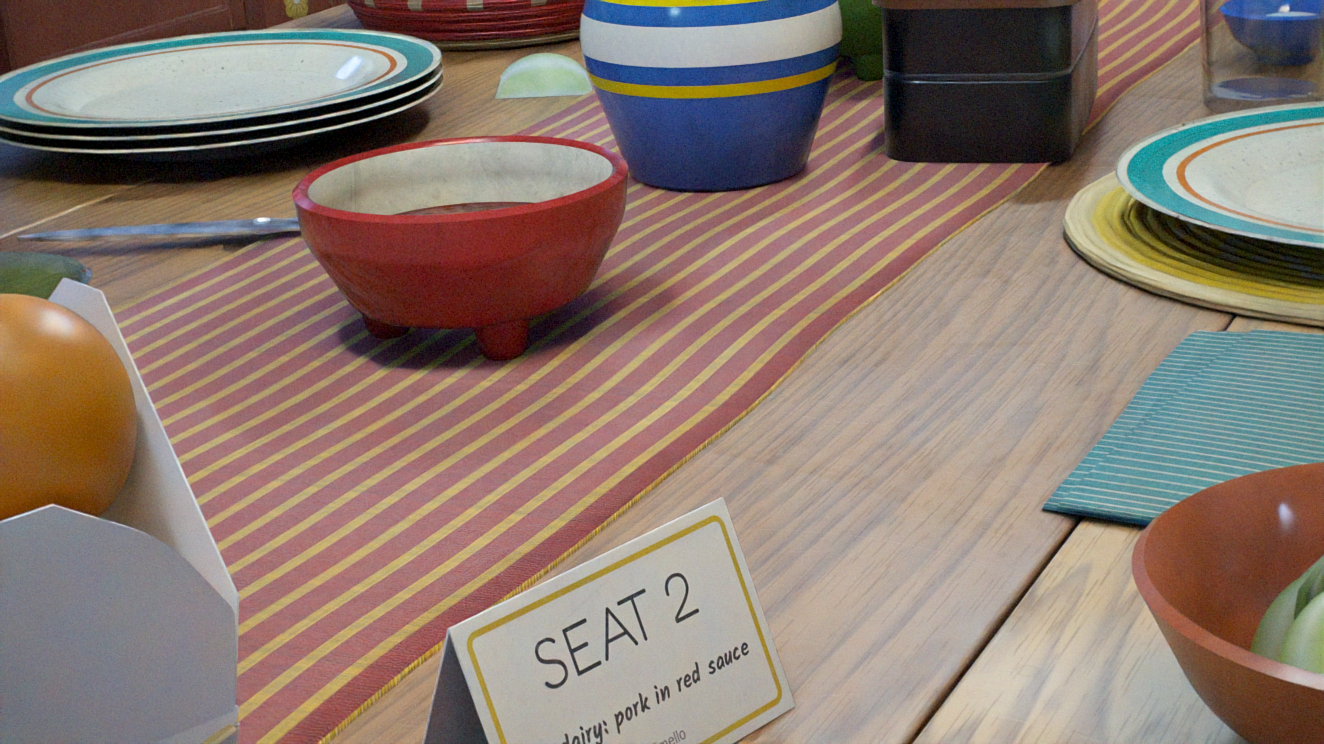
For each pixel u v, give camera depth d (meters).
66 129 1.142
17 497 0.416
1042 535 0.643
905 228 0.954
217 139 1.130
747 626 0.545
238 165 1.150
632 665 0.518
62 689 0.395
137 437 0.448
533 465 0.712
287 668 0.583
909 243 0.932
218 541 0.669
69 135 1.119
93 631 0.393
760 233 0.960
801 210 0.993
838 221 0.971
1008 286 0.874
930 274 0.896
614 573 0.520
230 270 0.952
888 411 0.748
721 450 0.722
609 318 0.857
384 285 0.793
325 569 0.643
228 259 0.969
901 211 0.981
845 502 0.675
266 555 0.656
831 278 0.890
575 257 0.802
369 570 0.640
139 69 1.280
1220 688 0.474
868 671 0.568
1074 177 1.029
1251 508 0.545
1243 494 0.545
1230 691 0.470
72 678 0.395
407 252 0.779
